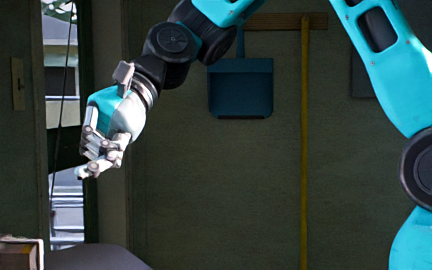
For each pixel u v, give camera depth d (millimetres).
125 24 3007
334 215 3158
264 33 3093
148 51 1197
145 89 1163
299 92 3111
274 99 3119
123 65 1090
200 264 3213
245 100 3098
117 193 3067
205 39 1236
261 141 3141
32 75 2018
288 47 3094
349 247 3169
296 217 3168
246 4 1222
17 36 1921
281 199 3163
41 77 2050
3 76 1831
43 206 2065
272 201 3166
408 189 1167
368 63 1180
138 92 1157
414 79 1159
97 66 3016
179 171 3175
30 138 2005
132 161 3174
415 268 1170
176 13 1243
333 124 3117
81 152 1143
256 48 3101
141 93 1157
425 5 2931
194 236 3201
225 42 1250
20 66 1922
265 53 3101
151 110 3153
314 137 3127
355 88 2979
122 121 1130
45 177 2079
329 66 3093
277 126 3131
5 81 1843
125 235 3084
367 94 2979
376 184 3134
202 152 3160
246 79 3091
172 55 1190
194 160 3166
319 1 3067
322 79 3100
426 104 1160
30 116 2006
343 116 3111
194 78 3129
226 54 3111
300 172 3146
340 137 3121
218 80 3097
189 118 3148
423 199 1163
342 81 3096
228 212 3182
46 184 2088
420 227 1161
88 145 1123
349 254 3172
